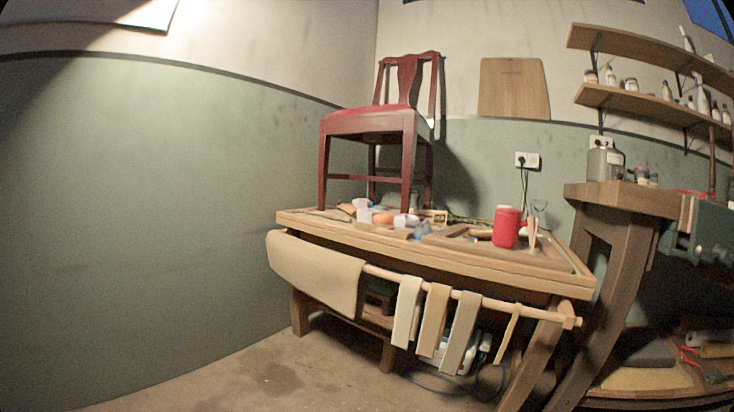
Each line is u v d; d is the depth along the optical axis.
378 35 1.345
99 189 0.384
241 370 0.746
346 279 0.639
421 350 0.532
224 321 0.796
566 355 0.587
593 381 0.399
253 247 0.898
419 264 0.663
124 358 0.422
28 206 0.170
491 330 1.115
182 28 0.470
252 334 0.918
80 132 0.299
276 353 0.895
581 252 0.752
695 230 0.152
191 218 0.665
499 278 0.481
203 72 0.592
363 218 0.857
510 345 0.962
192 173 0.647
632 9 0.363
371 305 1.041
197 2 0.468
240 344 0.862
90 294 0.354
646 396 0.215
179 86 0.538
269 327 1.000
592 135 0.720
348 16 1.097
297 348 0.953
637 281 0.318
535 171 0.947
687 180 0.391
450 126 1.175
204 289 0.722
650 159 0.547
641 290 0.597
